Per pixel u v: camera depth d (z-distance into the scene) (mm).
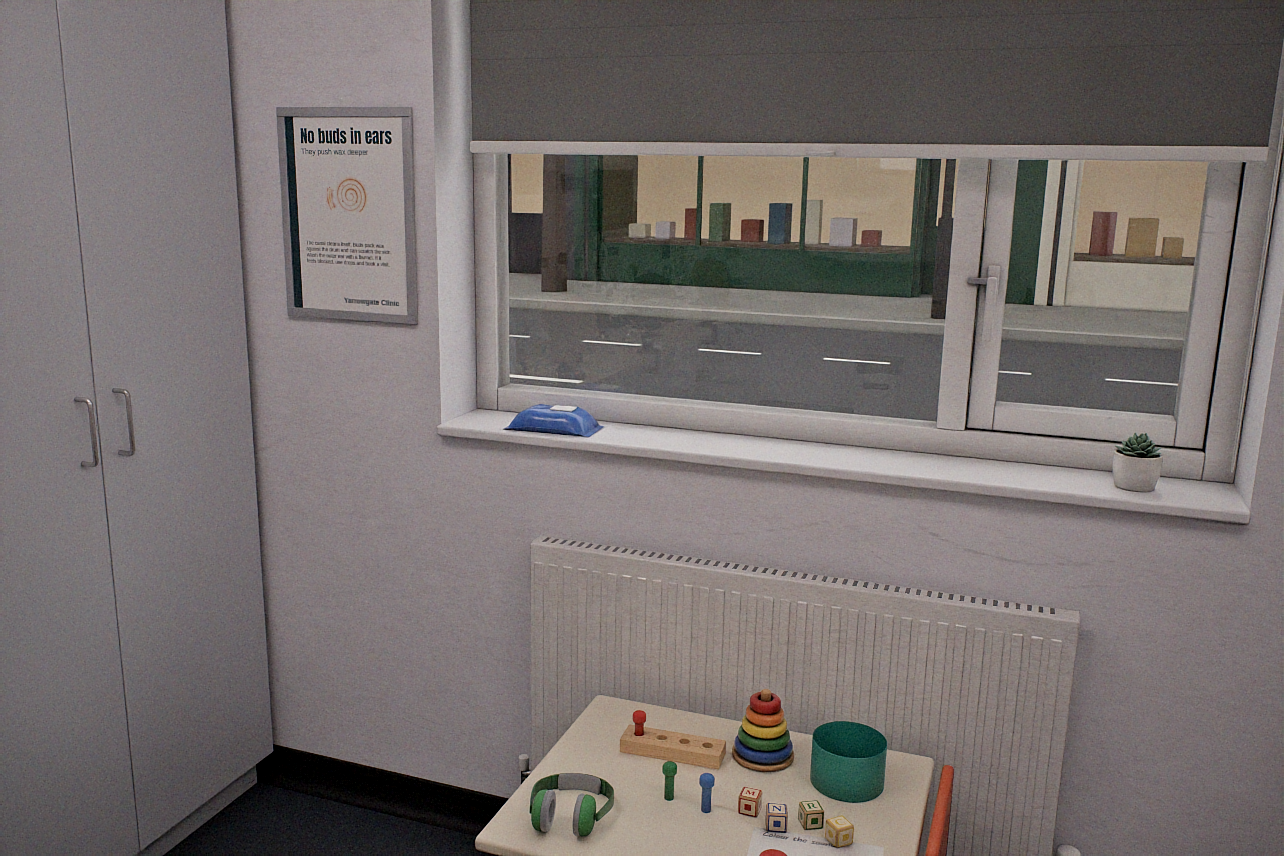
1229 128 1864
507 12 2272
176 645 2395
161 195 2231
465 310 2478
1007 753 2042
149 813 2365
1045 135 1966
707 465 2222
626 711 2176
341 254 2411
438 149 2301
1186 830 2042
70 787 2153
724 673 2217
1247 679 1949
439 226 2334
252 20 2373
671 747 1989
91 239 2076
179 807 2453
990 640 2013
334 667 2675
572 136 2277
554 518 2373
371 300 2409
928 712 2083
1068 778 2099
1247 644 1937
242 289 2489
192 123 2294
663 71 2182
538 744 2408
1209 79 1860
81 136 2032
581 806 1746
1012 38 1952
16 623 1998
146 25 2153
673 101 2188
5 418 1935
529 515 2393
